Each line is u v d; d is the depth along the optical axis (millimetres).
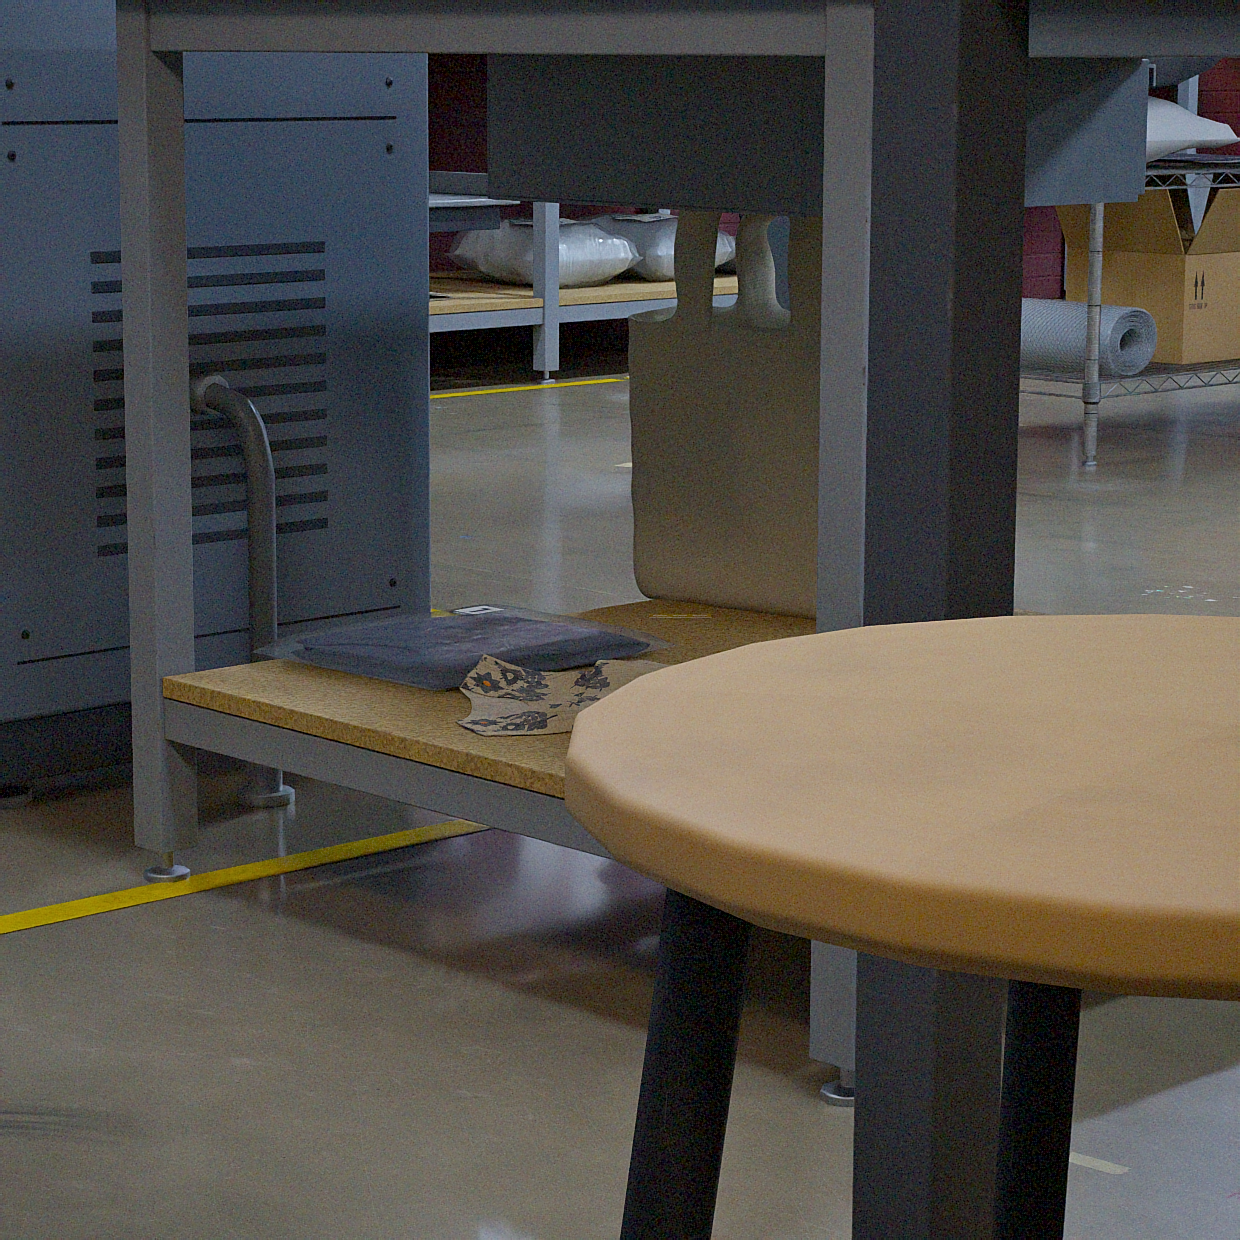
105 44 3202
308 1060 2485
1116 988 620
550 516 5368
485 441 6383
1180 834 652
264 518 3270
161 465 2934
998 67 1228
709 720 761
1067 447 6334
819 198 2841
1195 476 5913
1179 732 750
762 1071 2464
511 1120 2348
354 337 3471
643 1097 747
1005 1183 921
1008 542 1270
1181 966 611
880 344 1256
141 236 2897
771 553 3287
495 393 7267
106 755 3330
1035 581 4738
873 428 1264
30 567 3222
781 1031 2564
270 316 3389
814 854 648
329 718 2786
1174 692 797
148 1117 2351
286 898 2956
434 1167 2249
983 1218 1317
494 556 4944
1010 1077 912
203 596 3377
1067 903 616
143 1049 2510
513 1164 2256
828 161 2276
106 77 3208
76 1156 2268
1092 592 4644
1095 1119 2357
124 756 3346
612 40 2430
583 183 3033
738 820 668
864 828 656
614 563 4883
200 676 2967
